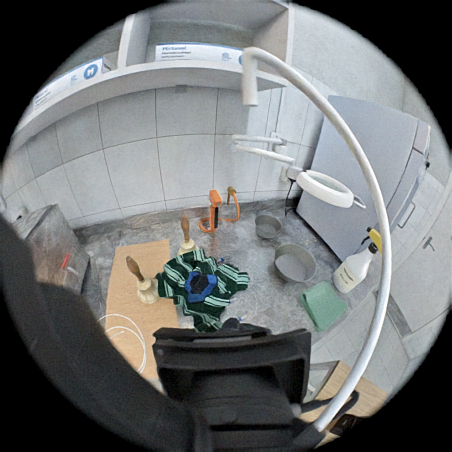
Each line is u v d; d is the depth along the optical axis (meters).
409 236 0.778
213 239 0.556
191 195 0.582
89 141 0.291
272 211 0.739
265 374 0.051
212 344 0.074
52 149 0.217
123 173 0.421
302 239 0.596
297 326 0.324
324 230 0.570
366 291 0.389
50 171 0.256
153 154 0.424
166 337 0.086
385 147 0.233
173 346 0.070
